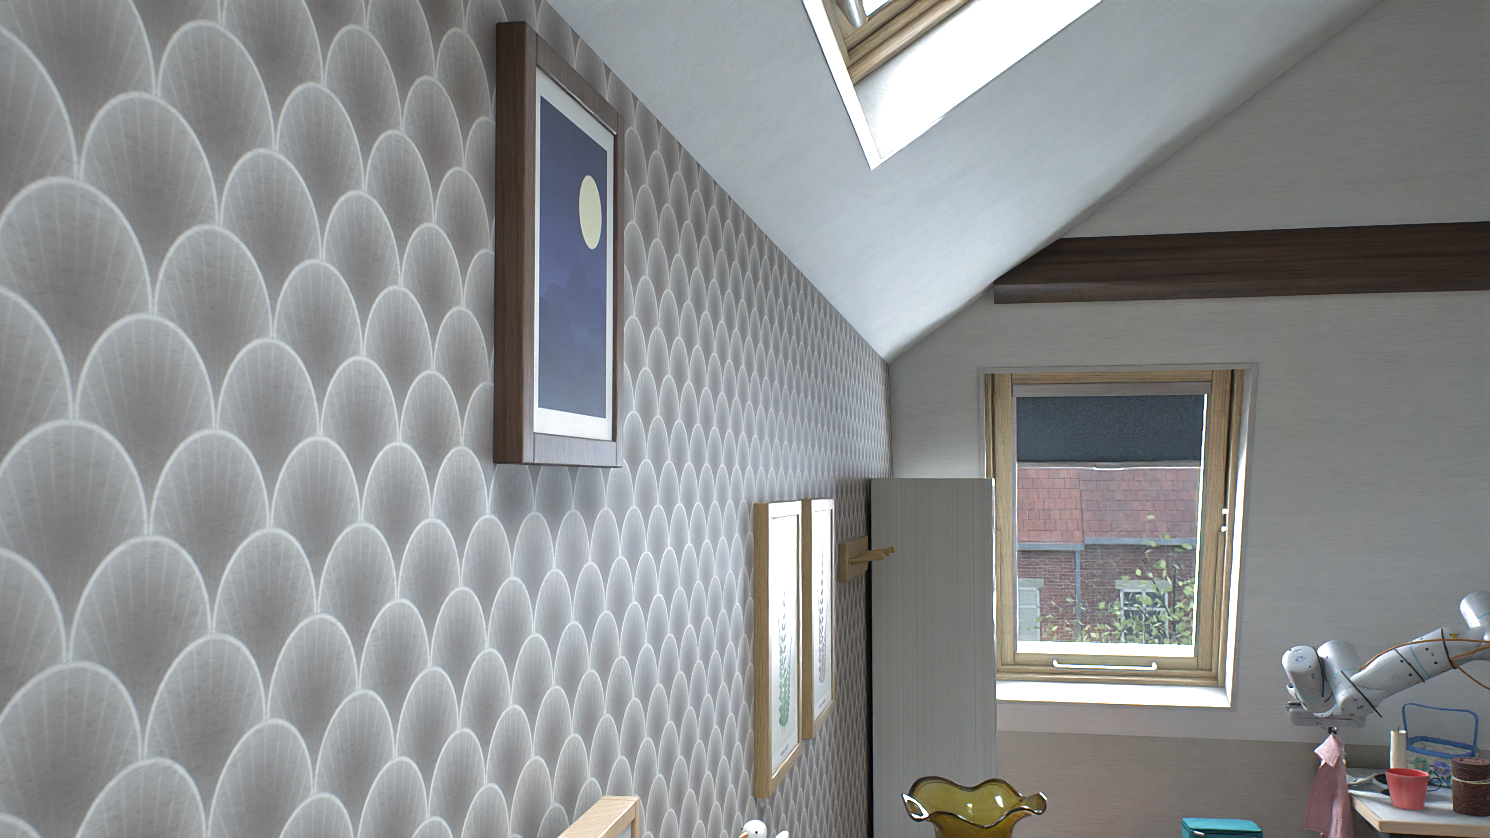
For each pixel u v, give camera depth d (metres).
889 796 3.245
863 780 3.189
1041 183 2.874
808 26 1.340
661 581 1.316
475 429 0.854
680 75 1.261
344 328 0.685
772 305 1.979
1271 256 3.656
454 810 0.816
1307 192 3.642
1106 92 2.449
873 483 3.288
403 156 0.755
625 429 1.195
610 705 1.141
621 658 1.176
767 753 1.791
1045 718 4.425
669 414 1.355
